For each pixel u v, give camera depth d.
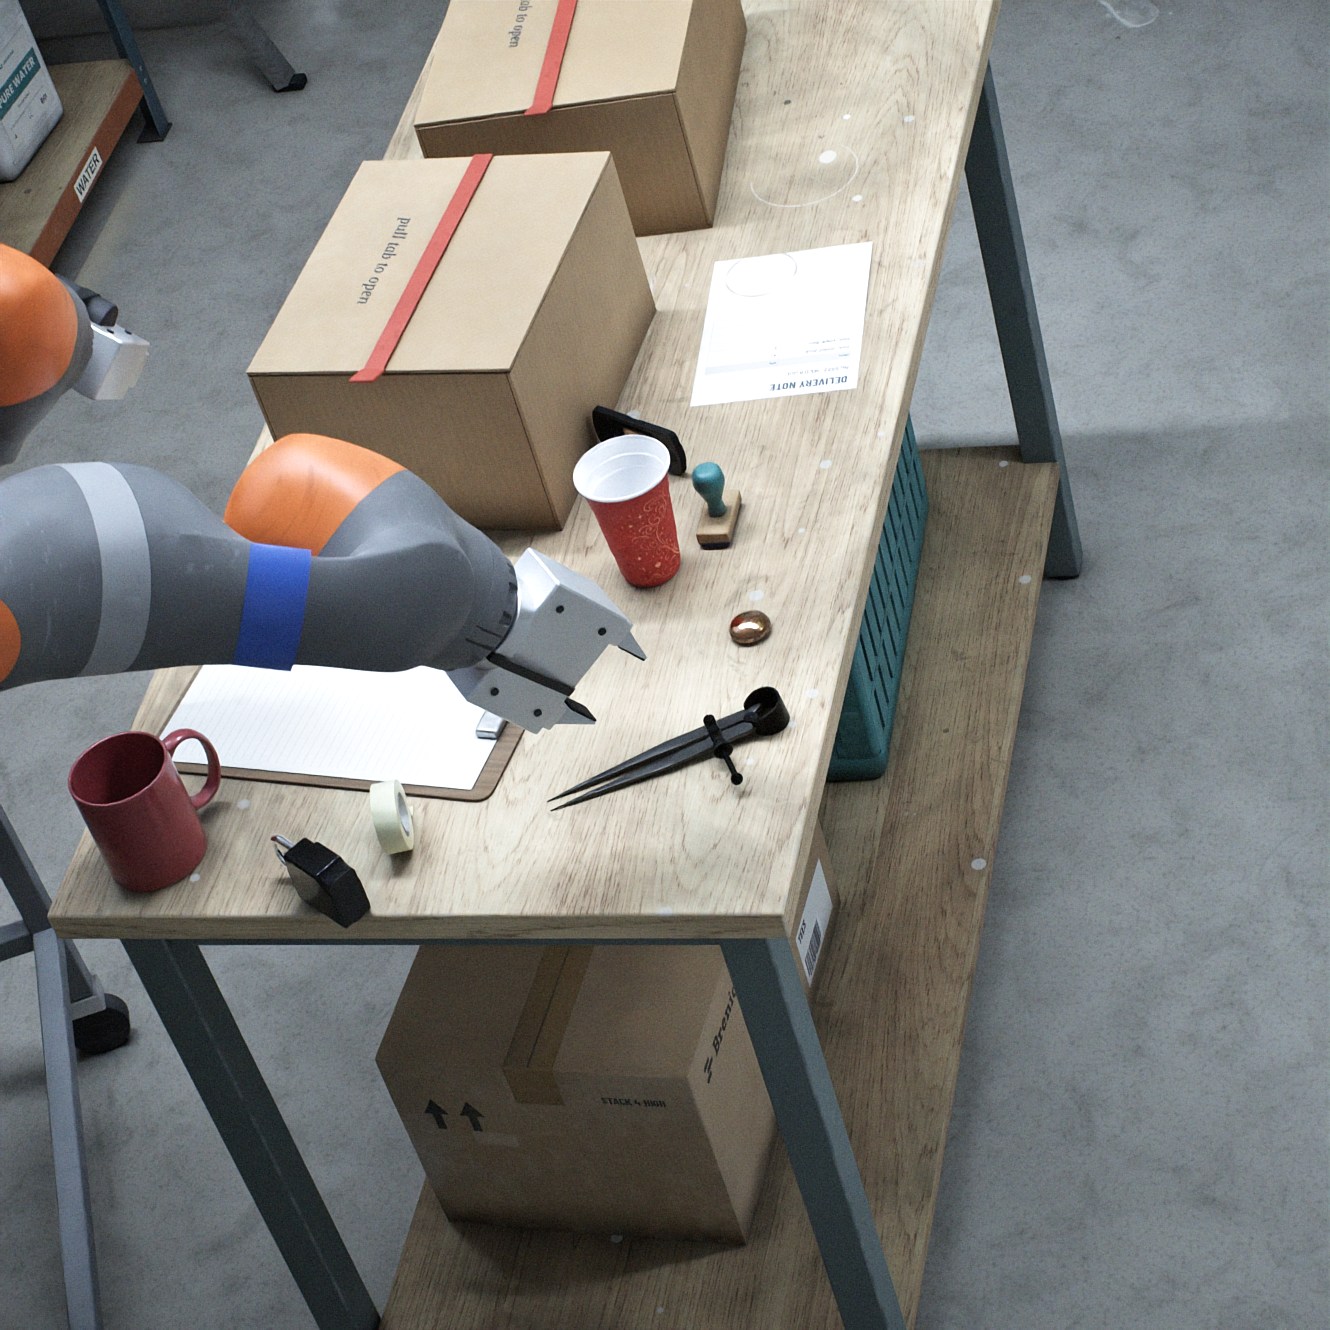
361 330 2.633
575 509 2.675
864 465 2.626
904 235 2.851
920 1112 2.912
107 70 4.824
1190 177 4.181
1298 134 4.194
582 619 2.224
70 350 2.230
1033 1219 3.017
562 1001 2.789
